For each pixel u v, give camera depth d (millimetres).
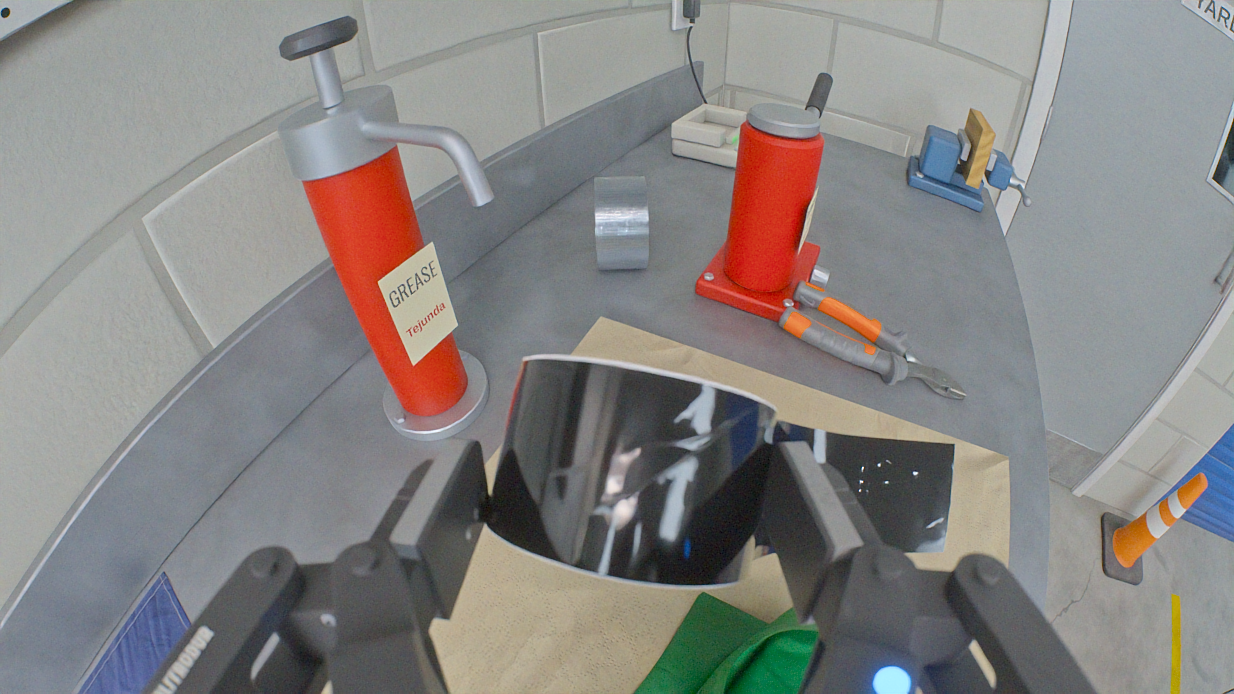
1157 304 654
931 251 527
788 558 88
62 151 118
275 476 308
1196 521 778
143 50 144
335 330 368
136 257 198
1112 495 990
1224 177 359
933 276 488
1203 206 443
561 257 511
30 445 125
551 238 540
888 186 663
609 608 253
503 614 248
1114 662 610
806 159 339
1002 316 436
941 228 573
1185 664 436
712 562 85
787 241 392
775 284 425
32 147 95
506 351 409
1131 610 705
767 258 405
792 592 83
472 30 392
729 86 1049
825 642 67
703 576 84
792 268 421
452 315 315
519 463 94
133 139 167
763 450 98
